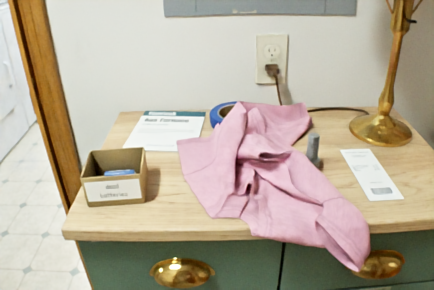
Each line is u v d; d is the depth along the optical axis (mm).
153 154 669
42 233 1737
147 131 741
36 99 817
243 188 550
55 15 740
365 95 837
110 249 536
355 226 487
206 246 532
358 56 790
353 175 595
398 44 626
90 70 804
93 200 532
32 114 2761
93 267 557
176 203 546
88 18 746
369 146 674
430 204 521
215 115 747
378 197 540
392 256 539
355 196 547
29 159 2347
